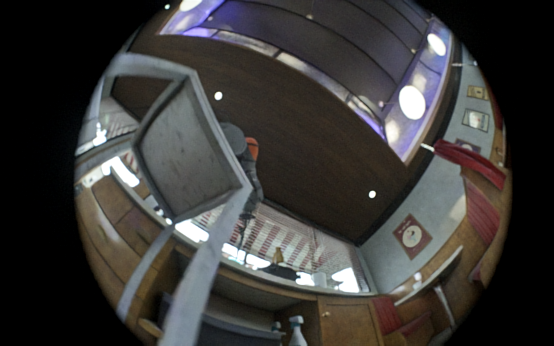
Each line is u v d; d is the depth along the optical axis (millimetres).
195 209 361
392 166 1878
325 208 2149
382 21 1146
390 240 1930
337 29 1455
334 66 1875
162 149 300
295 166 1864
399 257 1599
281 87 1443
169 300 239
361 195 2073
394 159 1831
